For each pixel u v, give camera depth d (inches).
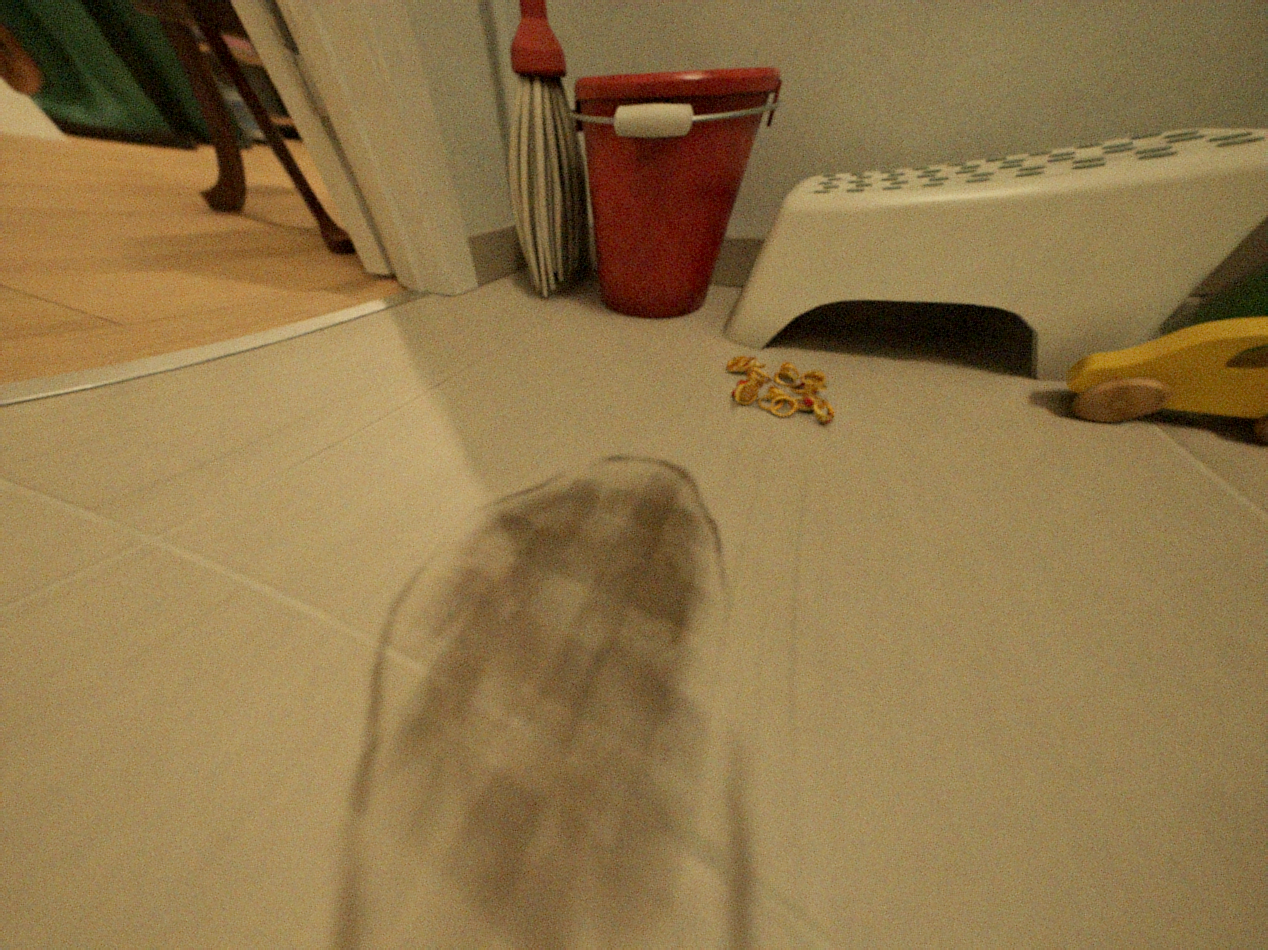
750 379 15.62
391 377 16.17
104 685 7.52
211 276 24.21
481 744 6.47
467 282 24.69
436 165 21.03
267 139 29.45
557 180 21.01
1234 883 6.09
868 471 11.76
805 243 15.94
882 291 15.71
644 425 13.65
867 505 10.69
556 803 5.96
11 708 7.40
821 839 5.84
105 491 11.02
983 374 16.09
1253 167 12.61
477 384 15.87
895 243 14.96
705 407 14.58
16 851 6.19
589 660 7.47
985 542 9.81
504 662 7.40
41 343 16.80
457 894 5.44
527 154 20.35
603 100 16.22
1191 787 6.71
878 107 19.85
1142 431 13.06
